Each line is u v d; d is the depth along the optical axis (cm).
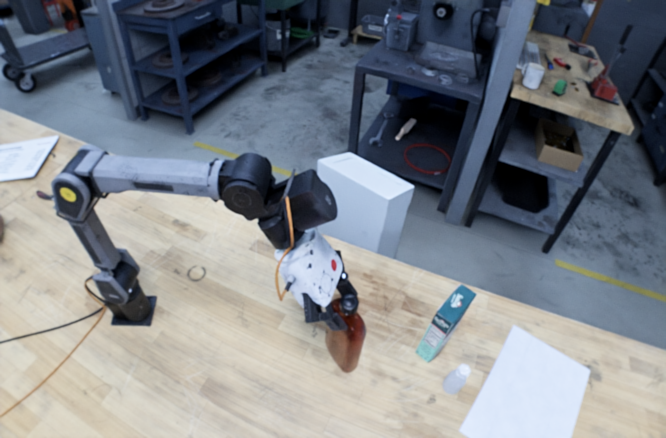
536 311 85.7
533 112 220.0
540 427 65.2
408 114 272.3
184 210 103.8
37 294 79.1
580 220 227.6
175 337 76.0
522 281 190.1
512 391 71.0
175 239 95.9
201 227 99.6
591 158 283.8
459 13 196.9
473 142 180.6
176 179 48.7
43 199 102.8
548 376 73.3
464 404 69.1
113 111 291.7
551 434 64.2
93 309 78.3
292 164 250.3
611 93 154.1
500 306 86.7
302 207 50.8
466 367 66.3
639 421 65.6
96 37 271.0
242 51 357.1
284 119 290.8
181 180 48.7
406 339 79.7
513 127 203.8
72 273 84.7
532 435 64.1
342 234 168.4
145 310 77.0
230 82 299.7
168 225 99.3
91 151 51.4
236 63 317.2
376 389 71.2
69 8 432.4
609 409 67.5
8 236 91.0
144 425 61.7
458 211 210.9
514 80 161.8
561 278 192.2
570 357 76.6
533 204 198.2
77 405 62.5
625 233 220.9
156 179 48.6
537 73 151.4
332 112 302.5
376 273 92.4
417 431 65.1
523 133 200.0
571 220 227.1
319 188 51.6
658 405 68.0
